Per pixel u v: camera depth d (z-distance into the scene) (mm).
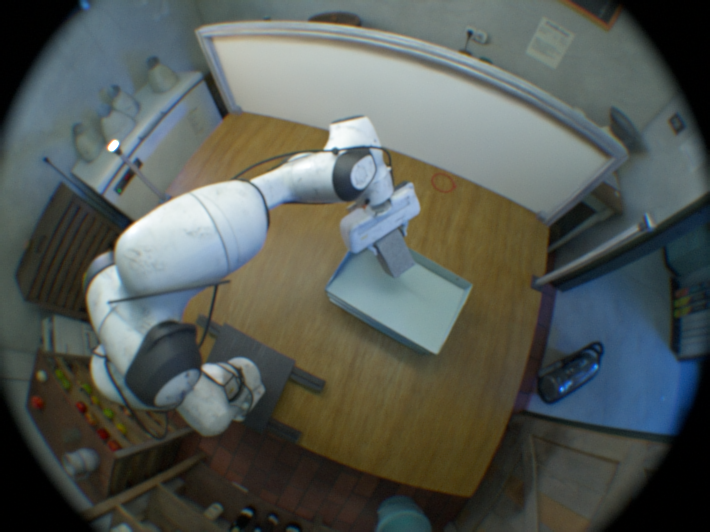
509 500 891
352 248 588
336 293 773
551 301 1670
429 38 1250
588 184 730
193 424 423
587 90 958
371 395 832
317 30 691
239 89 1142
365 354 880
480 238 1027
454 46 1227
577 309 1639
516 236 1031
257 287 960
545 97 575
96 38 805
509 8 825
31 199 890
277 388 796
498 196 1100
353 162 410
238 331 859
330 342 895
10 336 820
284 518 1076
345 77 897
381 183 511
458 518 1118
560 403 1397
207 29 758
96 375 224
